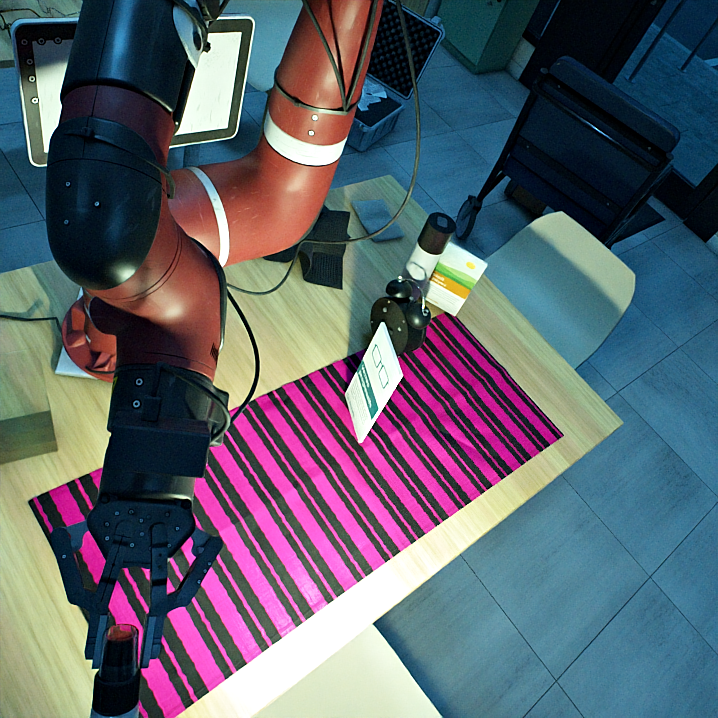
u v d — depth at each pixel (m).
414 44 3.336
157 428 0.430
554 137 2.548
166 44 0.446
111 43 0.431
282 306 1.214
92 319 0.511
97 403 0.981
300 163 0.788
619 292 1.822
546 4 4.513
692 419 2.853
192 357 0.520
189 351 0.518
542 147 2.617
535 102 2.504
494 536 2.183
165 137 0.446
